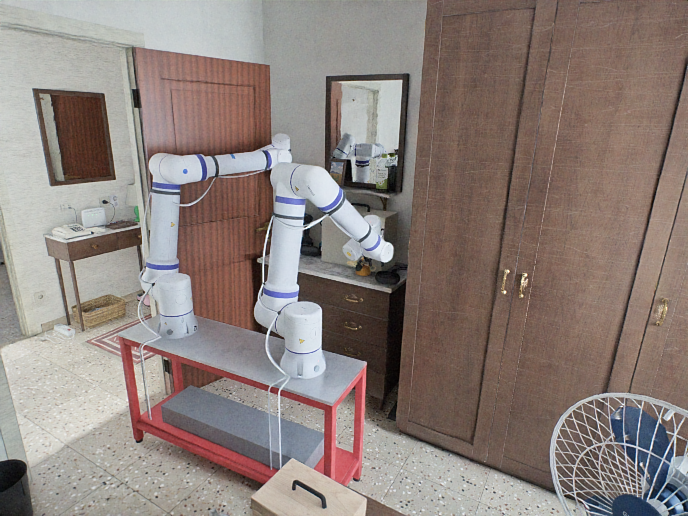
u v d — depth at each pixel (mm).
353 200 2861
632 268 1644
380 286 2368
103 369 3017
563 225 1726
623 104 1530
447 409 2215
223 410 2241
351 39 2587
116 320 3745
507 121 1732
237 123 2580
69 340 3391
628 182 1581
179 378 2540
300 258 2810
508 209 1809
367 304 2454
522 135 1711
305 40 2741
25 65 3095
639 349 1712
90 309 3783
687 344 1617
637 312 1666
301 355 1796
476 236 1913
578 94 1590
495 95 1730
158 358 2707
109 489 2050
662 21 1423
